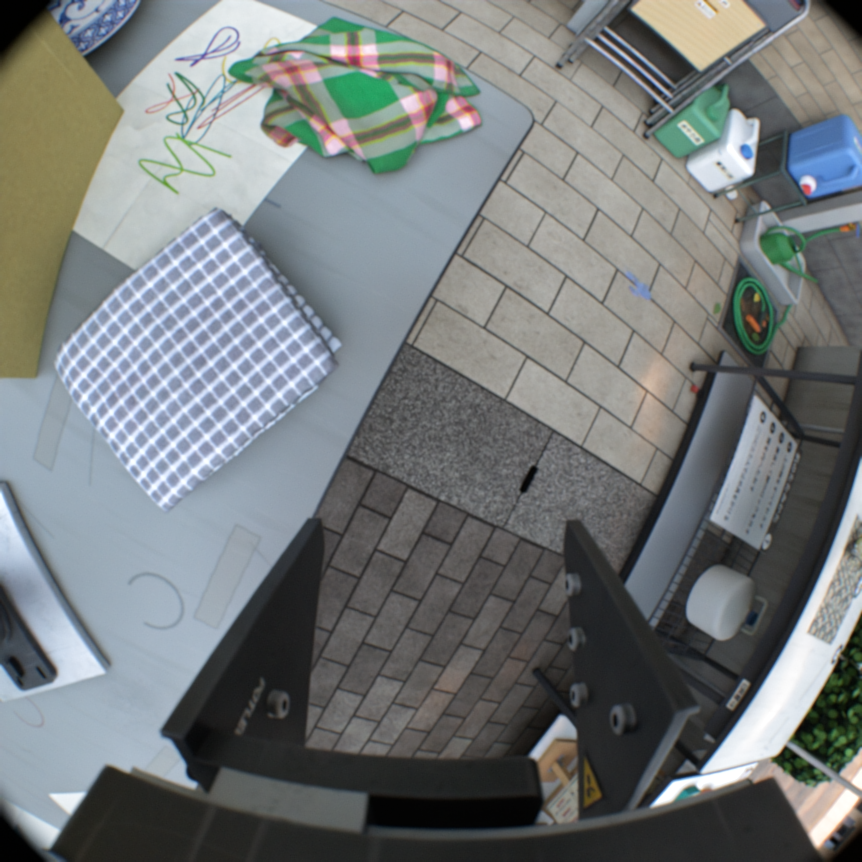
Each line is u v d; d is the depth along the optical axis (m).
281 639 0.084
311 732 1.143
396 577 1.149
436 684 1.233
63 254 0.245
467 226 0.340
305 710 0.093
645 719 0.057
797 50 0.653
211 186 0.277
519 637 1.295
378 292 0.328
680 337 1.324
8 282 0.188
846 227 1.110
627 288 1.239
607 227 1.195
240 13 0.247
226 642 0.065
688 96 1.003
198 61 0.249
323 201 0.305
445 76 0.286
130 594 0.297
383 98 0.269
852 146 0.690
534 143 1.096
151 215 0.266
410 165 0.319
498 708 1.317
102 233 0.255
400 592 1.160
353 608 1.129
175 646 0.313
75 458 0.273
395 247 0.326
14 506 0.252
